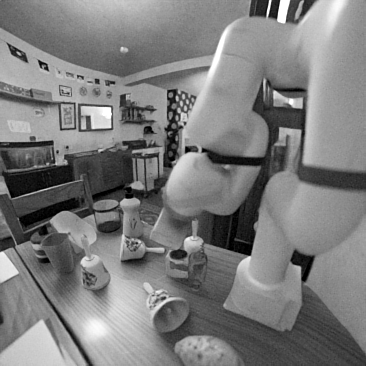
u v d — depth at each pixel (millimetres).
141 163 3737
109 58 2247
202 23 1513
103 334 250
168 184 280
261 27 171
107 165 2920
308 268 600
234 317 290
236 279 320
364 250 300
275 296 253
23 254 428
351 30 100
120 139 3583
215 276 411
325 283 420
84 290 337
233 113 208
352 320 310
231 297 335
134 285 374
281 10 665
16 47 1828
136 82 3173
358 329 298
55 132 2329
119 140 3565
